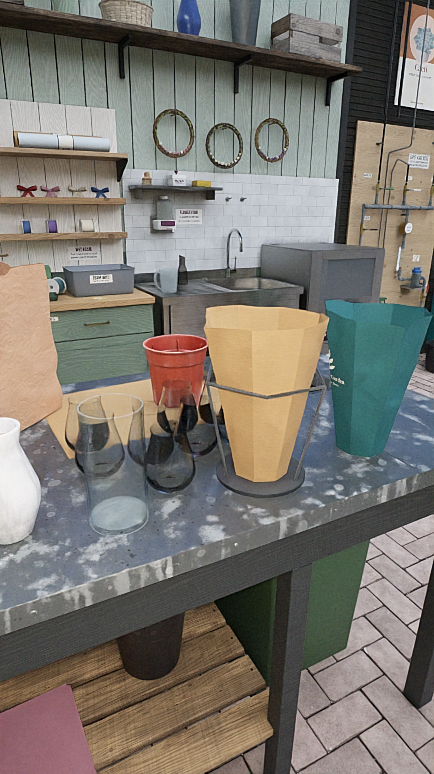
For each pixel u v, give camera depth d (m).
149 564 0.662
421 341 0.853
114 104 2.809
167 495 0.820
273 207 3.501
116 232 2.920
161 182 3.069
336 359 0.903
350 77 3.461
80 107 2.714
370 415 0.904
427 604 1.263
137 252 3.145
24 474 0.673
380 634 1.606
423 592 1.787
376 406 0.890
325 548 0.924
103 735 1.075
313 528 0.887
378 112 3.672
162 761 1.024
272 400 0.758
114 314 2.632
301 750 1.251
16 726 1.084
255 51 2.830
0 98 2.541
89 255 3.004
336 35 3.054
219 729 1.091
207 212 3.279
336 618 1.452
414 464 0.926
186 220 3.227
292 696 1.045
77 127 2.740
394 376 0.852
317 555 0.920
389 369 0.841
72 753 1.031
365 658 1.518
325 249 3.126
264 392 0.750
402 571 1.894
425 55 3.690
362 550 1.383
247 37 2.832
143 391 1.288
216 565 0.801
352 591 1.438
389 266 4.214
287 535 0.777
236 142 3.230
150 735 1.076
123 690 1.180
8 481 0.653
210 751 1.045
